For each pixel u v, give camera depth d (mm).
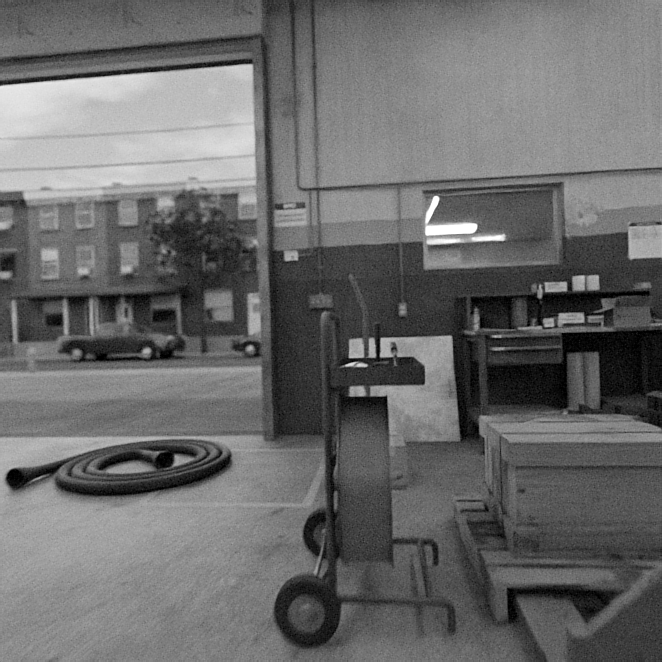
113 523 2308
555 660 1160
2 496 2761
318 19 4135
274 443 3883
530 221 7404
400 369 1376
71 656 1349
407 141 4066
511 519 1646
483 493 2014
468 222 7342
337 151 4125
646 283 3725
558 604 1392
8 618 1543
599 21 3908
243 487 2791
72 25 4103
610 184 3906
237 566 1843
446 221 7227
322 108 4136
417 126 4057
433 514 2300
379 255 4095
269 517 2324
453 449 3518
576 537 1551
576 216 3934
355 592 1635
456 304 4033
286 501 2538
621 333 3830
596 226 3919
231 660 1312
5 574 1835
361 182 4106
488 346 3347
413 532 2103
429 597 1400
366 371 1385
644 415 3299
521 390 3985
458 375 4035
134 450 3497
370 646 1353
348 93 4113
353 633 1413
